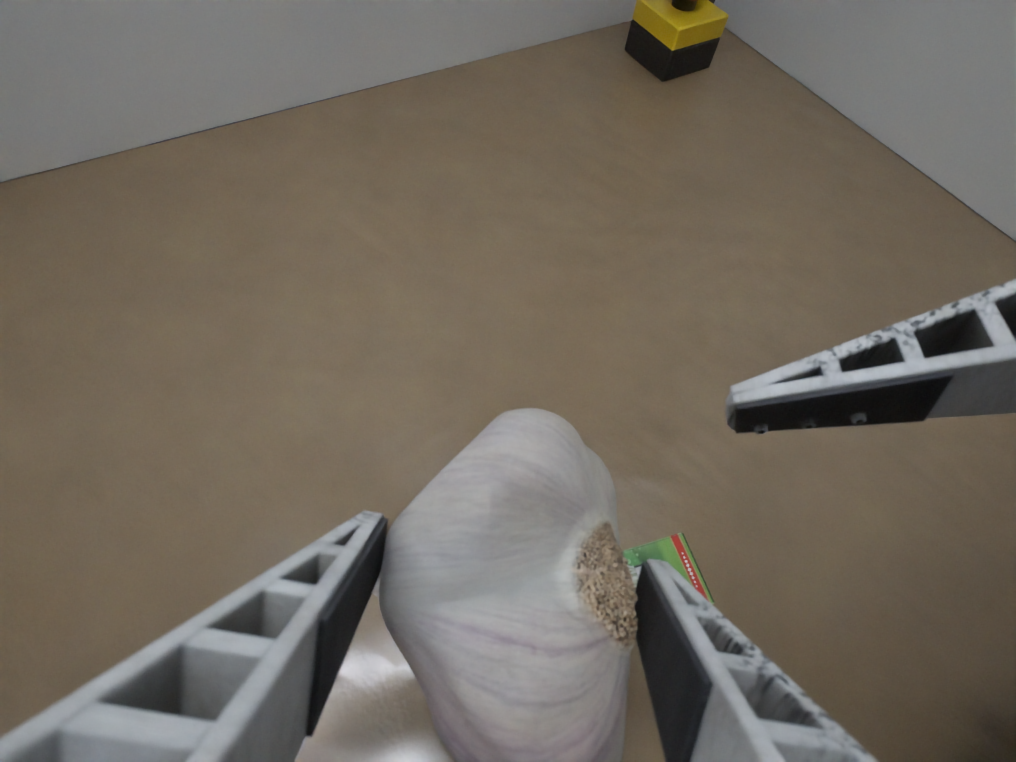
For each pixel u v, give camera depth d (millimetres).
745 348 402
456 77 550
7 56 376
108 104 428
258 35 445
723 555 323
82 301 380
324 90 508
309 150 477
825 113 567
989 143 473
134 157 457
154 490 317
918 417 110
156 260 403
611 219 462
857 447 367
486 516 90
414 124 507
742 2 611
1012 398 104
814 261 454
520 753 82
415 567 94
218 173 454
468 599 92
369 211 445
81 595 286
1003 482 362
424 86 538
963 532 342
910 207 500
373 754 261
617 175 491
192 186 444
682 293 425
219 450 332
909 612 314
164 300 385
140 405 343
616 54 595
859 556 329
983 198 493
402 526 98
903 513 345
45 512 306
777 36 593
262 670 59
